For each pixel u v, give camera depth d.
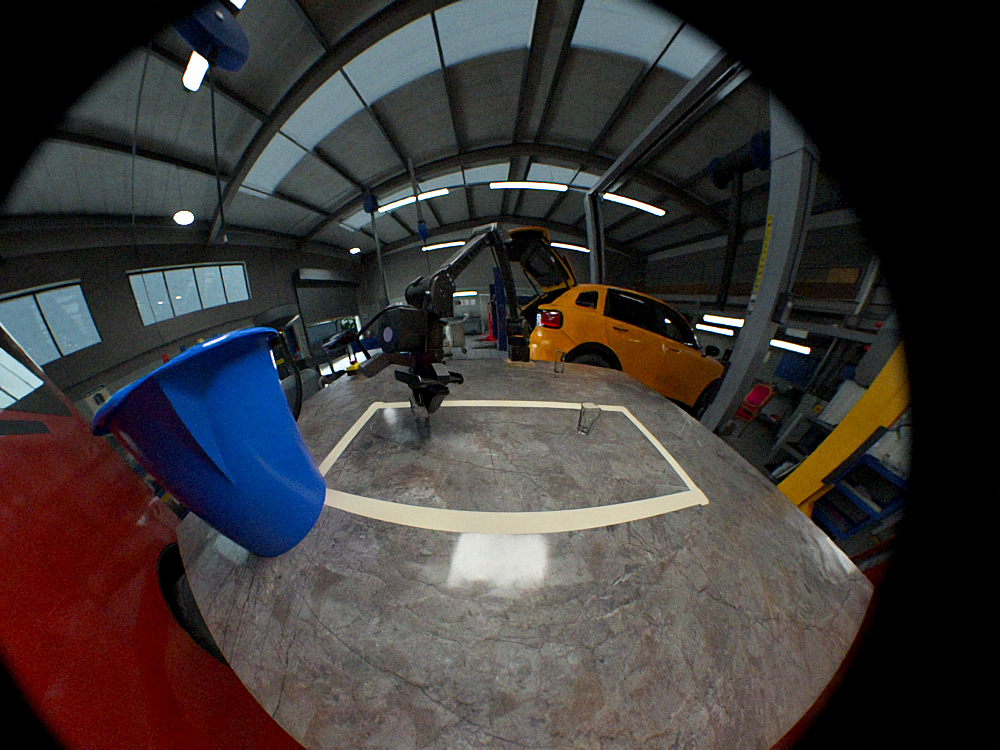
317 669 0.063
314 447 0.399
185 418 0.063
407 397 0.553
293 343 4.884
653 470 0.174
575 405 0.395
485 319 10.330
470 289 6.995
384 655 0.087
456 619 0.116
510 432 0.347
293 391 1.086
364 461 0.336
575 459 0.255
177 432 0.061
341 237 4.270
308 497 0.220
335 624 0.110
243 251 1.889
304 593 0.135
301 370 1.311
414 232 5.473
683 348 0.643
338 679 0.059
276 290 3.474
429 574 0.162
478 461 0.297
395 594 0.145
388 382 0.709
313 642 0.087
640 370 1.054
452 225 4.981
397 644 0.097
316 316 5.377
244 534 0.131
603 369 0.644
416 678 0.067
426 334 0.265
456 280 6.875
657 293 2.052
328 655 0.079
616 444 0.253
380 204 2.929
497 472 0.271
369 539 0.205
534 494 0.224
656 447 0.207
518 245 1.297
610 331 1.012
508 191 2.528
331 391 0.763
